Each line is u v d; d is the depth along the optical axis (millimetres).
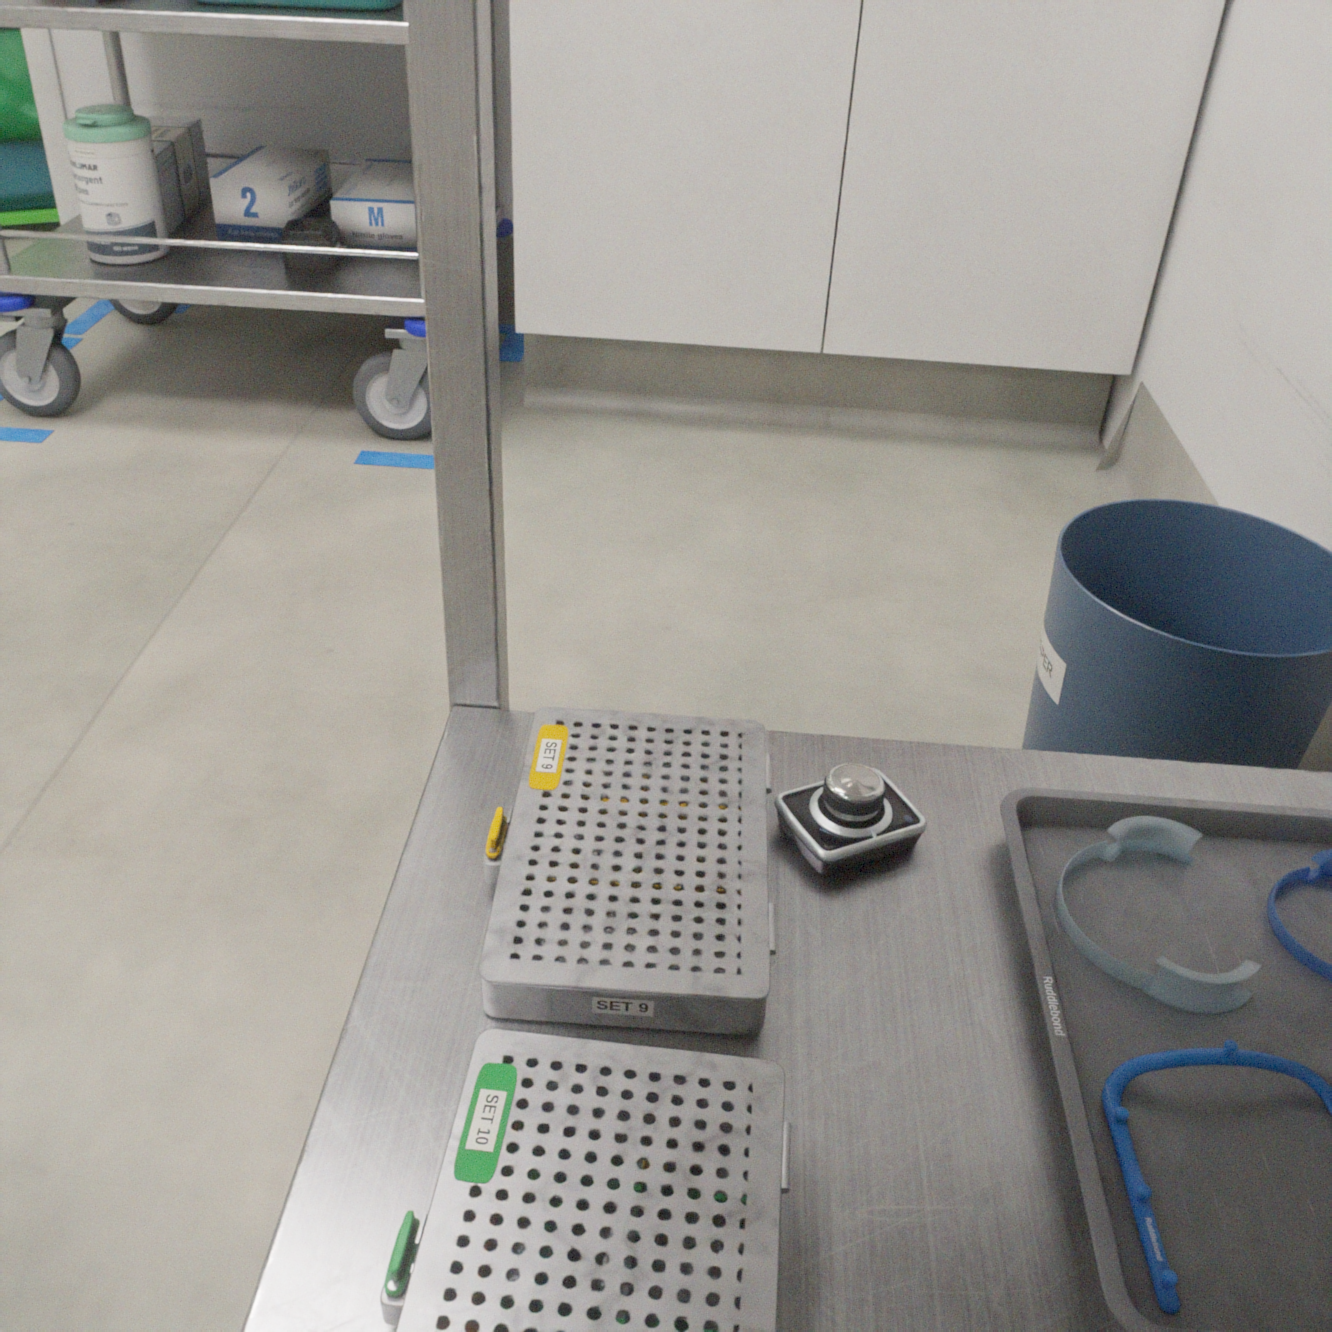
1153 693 949
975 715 1303
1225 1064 601
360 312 1627
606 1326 473
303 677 1307
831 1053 627
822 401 1861
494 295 711
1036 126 1554
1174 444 1562
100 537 1520
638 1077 566
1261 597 1098
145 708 1253
